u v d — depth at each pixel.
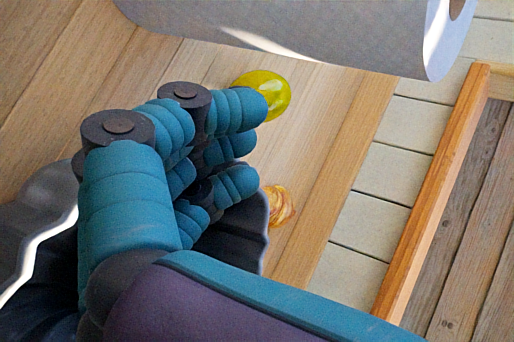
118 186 0.074
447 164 0.658
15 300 0.311
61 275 0.319
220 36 0.298
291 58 0.549
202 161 0.143
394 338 0.057
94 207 0.072
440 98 0.732
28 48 0.275
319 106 0.660
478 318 1.297
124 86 0.346
